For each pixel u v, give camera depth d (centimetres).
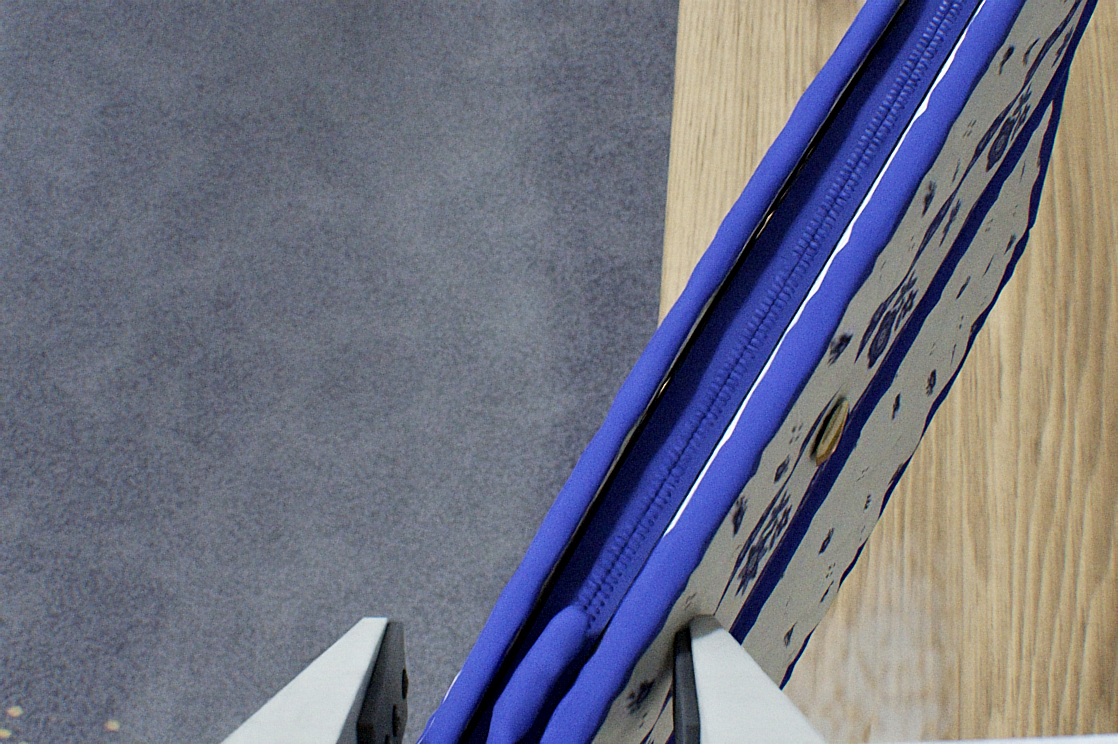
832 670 64.0
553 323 164.5
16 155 180.3
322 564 155.5
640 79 176.6
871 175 24.0
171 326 168.6
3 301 172.0
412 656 150.7
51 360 168.2
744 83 76.5
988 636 64.0
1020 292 70.4
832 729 63.0
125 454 162.6
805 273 23.4
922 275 27.4
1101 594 64.2
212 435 162.6
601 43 179.2
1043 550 65.3
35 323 170.4
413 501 157.5
